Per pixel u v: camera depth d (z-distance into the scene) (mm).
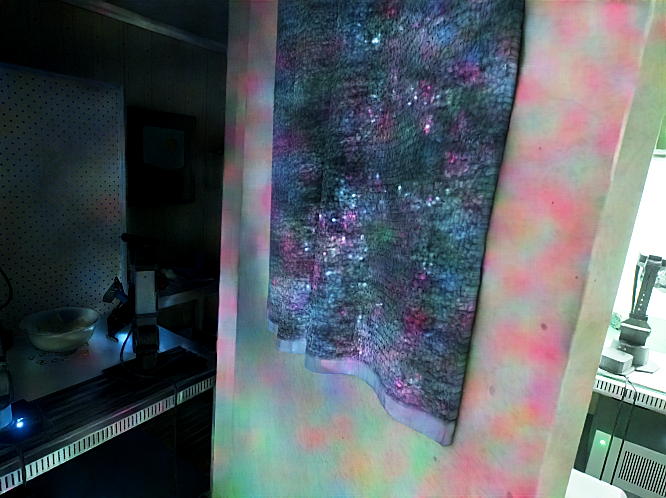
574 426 284
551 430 274
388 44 432
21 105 1470
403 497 427
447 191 333
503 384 309
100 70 2034
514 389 300
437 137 340
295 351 600
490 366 320
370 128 455
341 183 471
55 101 1554
